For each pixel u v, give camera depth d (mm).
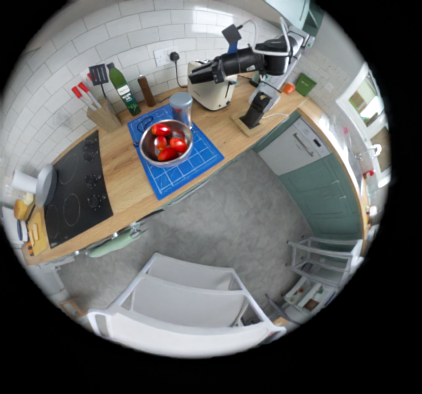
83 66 225
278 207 1049
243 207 1083
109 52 252
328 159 493
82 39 137
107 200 300
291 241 831
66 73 191
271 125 452
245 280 696
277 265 720
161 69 452
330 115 553
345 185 358
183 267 709
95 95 356
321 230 631
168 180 336
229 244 913
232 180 1229
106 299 463
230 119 462
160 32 286
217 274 667
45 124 241
